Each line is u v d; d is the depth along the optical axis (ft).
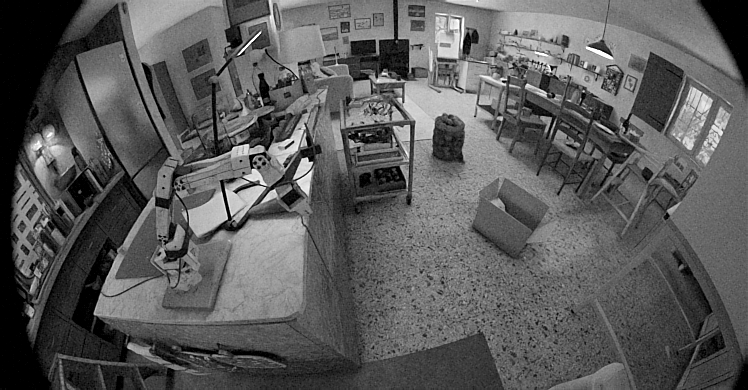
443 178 6.382
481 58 18.390
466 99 12.846
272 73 4.211
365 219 5.285
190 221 1.356
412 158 4.508
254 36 1.043
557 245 4.547
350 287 4.066
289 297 1.083
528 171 6.775
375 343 3.332
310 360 1.976
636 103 5.700
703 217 0.769
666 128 4.741
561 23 8.372
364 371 3.001
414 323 3.563
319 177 2.667
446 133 6.337
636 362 2.166
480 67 12.530
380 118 9.891
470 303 3.761
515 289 3.875
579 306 3.145
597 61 7.405
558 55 10.197
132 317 0.814
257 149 0.949
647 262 3.792
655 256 3.871
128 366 1.428
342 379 2.898
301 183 1.787
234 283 1.123
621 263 3.943
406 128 8.946
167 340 1.161
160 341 1.188
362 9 13.318
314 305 1.461
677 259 3.565
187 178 0.727
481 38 16.603
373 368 3.038
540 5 7.713
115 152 2.542
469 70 12.661
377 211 5.464
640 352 2.270
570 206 5.529
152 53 4.940
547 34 10.097
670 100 3.704
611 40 5.616
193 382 2.400
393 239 4.851
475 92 14.652
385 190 5.153
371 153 4.803
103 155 2.266
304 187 1.745
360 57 15.864
